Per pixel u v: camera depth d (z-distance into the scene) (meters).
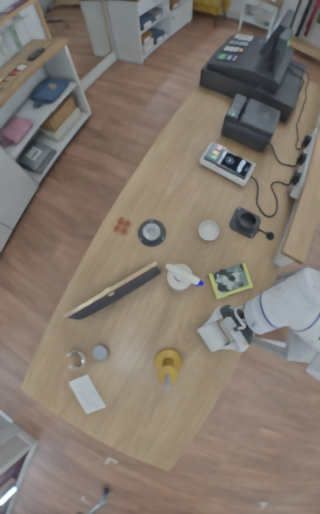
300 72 0.919
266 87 0.851
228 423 1.491
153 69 2.194
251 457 1.414
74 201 1.852
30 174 1.804
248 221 0.844
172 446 0.678
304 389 1.537
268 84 0.832
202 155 0.910
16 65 1.098
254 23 2.234
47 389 0.716
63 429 1.457
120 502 1.293
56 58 1.346
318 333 0.529
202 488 1.346
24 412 1.472
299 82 0.899
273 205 0.867
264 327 0.569
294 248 0.681
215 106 0.969
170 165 0.899
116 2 1.468
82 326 0.770
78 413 0.700
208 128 0.940
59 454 1.397
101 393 0.721
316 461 1.364
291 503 1.246
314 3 1.662
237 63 0.838
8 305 1.665
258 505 1.269
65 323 0.771
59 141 1.867
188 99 0.977
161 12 1.850
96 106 2.073
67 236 1.789
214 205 0.865
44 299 1.682
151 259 0.821
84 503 1.267
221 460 1.414
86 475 1.358
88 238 1.786
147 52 2.142
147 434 0.689
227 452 1.432
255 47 0.867
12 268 1.730
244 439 1.456
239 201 0.869
